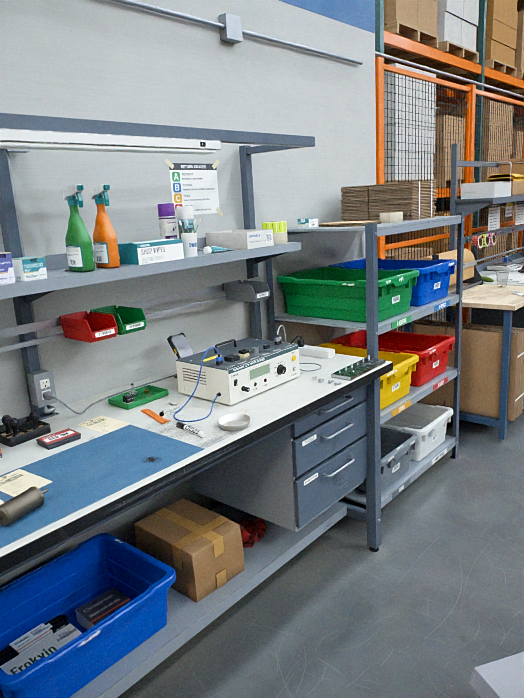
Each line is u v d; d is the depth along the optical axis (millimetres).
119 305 2209
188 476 1685
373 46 3469
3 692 1551
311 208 3188
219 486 2457
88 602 2036
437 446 3420
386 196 3025
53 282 1725
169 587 1979
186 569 2082
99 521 1393
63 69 2009
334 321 2781
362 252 3647
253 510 2350
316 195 3209
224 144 2633
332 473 2281
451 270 3218
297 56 2949
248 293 2532
